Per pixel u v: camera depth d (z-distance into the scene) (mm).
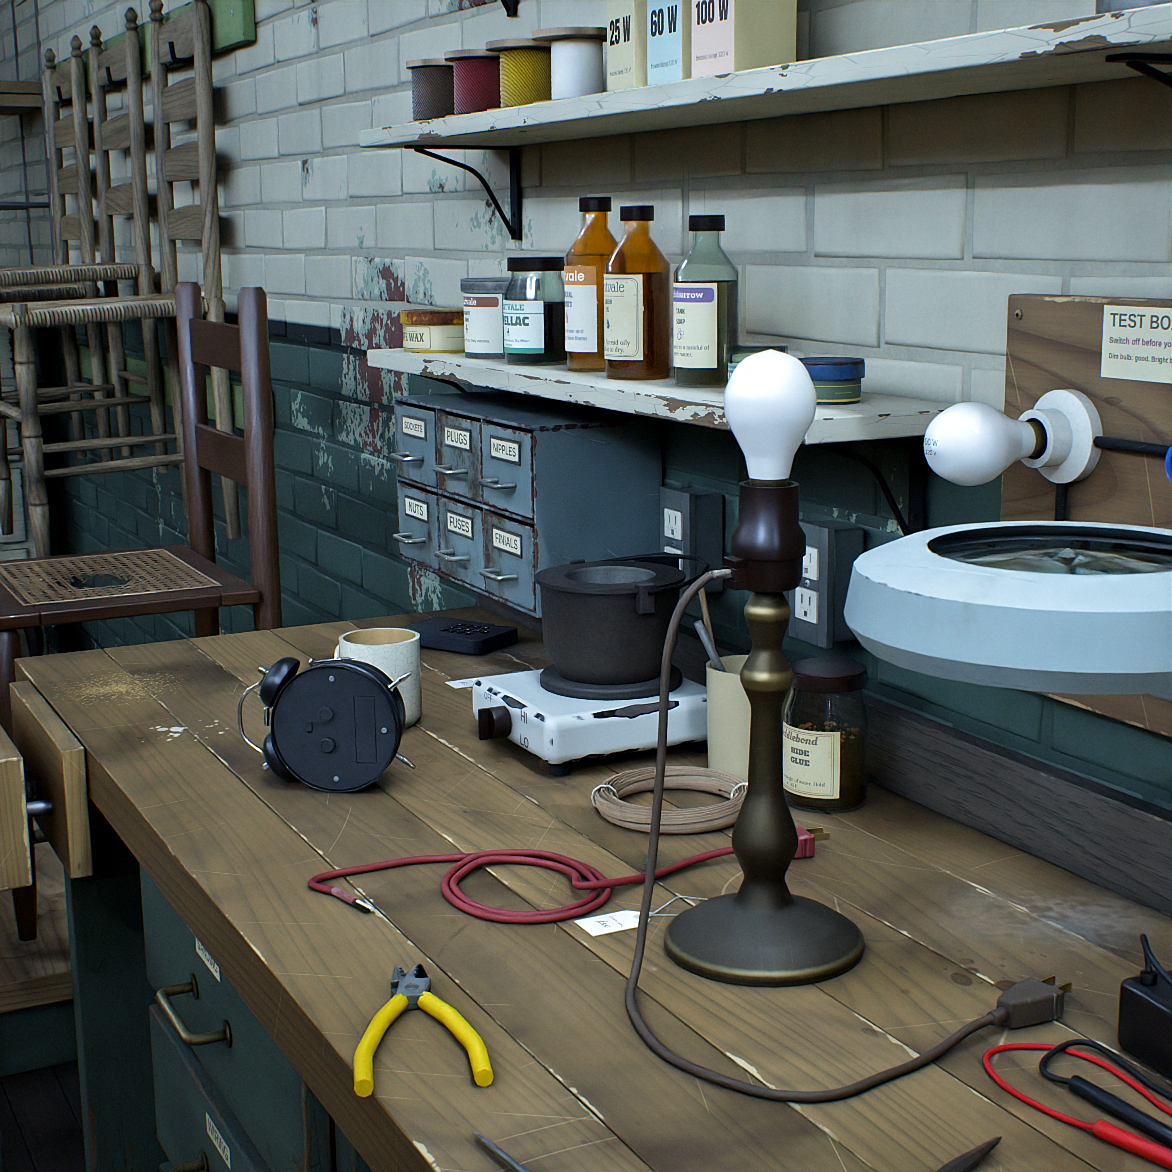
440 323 2087
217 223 3189
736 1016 1105
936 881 1328
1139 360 1221
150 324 3685
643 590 1605
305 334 2925
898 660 702
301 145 2845
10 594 2433
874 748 1554
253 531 2459
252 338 2404
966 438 1222
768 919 1181
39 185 4862
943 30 1412
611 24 1644
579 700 1627
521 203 2140
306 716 1549
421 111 2056
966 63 1131
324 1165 1216
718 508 1776
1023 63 1109
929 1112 983
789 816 1187
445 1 2277
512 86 1856
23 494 4800
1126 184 1252
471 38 2219
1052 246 1325
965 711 1472
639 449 1868
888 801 1514
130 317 3137
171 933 1517
